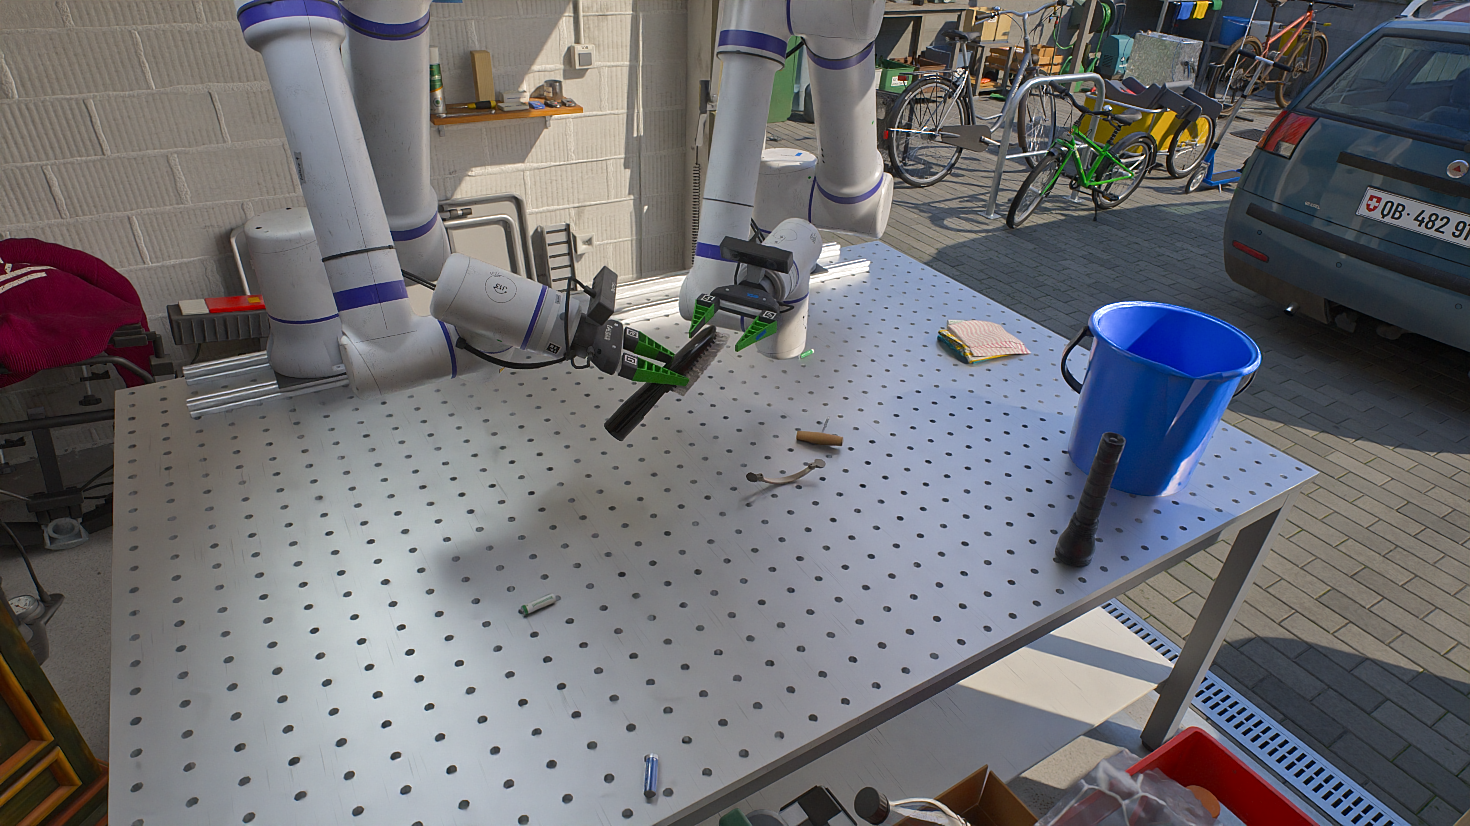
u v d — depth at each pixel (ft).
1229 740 6.743
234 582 3.947
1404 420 11.134
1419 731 6.899
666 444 5.068
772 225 6.799
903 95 17.569
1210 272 15.297
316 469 4.702
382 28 4.032
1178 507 4.776
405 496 4.539
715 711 3.462
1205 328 4.918
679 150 10.505
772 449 5.075
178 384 5.381
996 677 6.187
